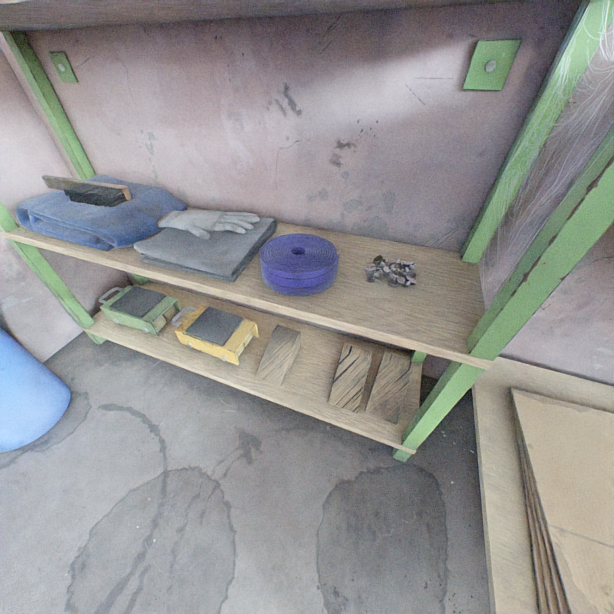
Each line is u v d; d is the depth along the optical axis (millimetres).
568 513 479
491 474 552
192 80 613
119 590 591
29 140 841
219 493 719
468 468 754
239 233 674
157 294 1010
